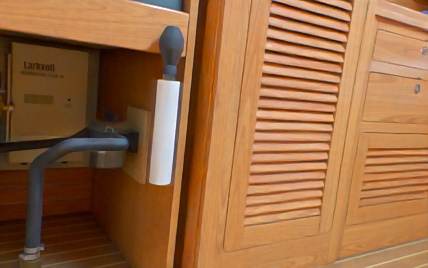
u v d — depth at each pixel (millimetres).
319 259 1086
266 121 899
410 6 2138
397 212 1304
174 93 685
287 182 976
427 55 1231
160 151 695
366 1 1000
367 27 1021
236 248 901
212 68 749
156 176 702
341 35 985
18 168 1162
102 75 1220
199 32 809
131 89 994
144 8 675
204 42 775
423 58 1222
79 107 1130
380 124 1161
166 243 798
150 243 870
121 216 1044
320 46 942
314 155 1008
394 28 1113
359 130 1111
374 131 1151
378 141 1173
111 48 1124
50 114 1090
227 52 753
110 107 1146
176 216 790
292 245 1011
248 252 925
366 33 1024
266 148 904
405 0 2104
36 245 778
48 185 1232
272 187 942
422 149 1339
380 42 1089
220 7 733
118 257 1018
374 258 1194
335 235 1108
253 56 828
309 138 981
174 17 709
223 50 735
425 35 1205
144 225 903
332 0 941
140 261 919
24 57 1030
